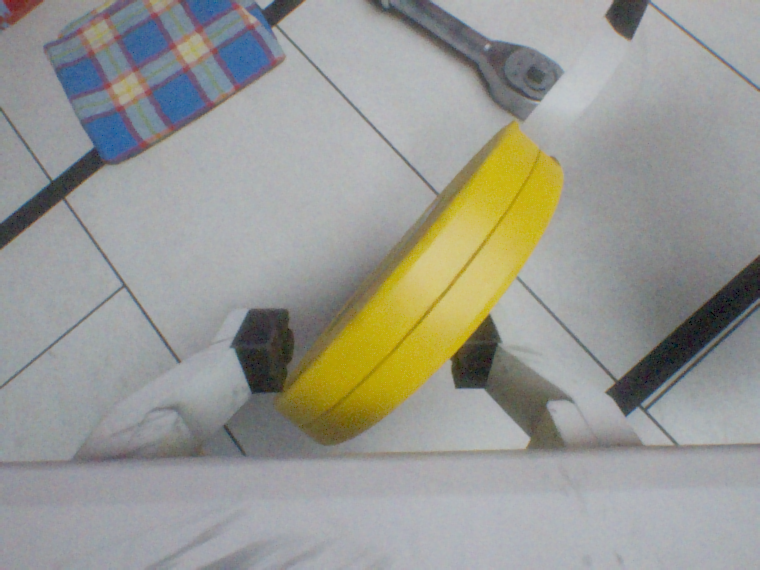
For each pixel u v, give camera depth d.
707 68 0.249
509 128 0.082
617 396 0.221
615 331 0.227
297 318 0.244
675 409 0.217
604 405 0.062
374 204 0.252
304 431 0.090
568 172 0.245
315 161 0.261
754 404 0.215
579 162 0.246
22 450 0.244
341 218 0.253
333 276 0.247
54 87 0.289
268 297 0.248
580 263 0.235
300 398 0.075
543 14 0.265
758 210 0.232
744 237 0.230
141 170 0.271
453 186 0.098
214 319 0.248
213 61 0.264
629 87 0.251
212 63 0.264
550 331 0.230
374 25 0.275
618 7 0.116
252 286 0.250
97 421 0.244
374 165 0.257
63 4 0.301
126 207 0.267
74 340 0.254
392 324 0.063
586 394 0.064
